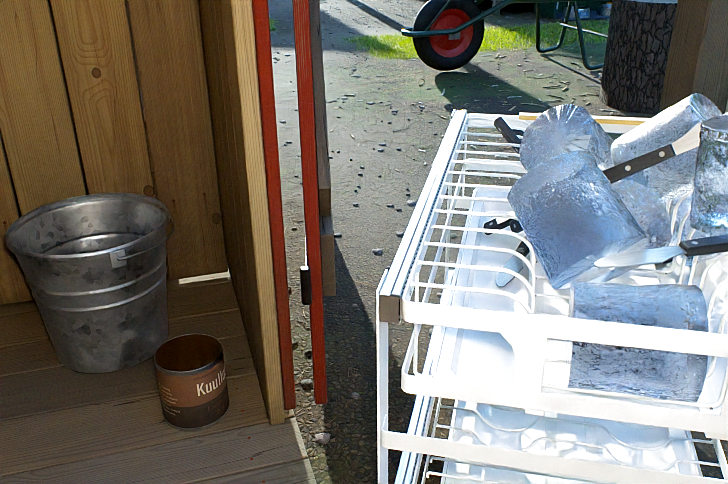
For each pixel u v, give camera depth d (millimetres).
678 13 1791
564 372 729
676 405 678
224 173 1331
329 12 5583
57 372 1283
